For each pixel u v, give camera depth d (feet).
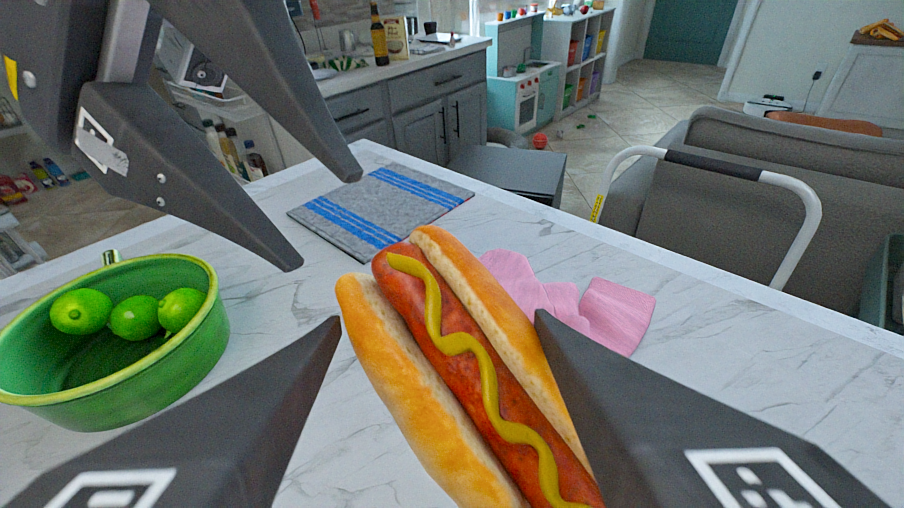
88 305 1.478
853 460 1.141
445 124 6.895
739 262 3.776
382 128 5.802
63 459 1.277
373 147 3.212
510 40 10.300
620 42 13.822
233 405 0.313
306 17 6.374
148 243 2.262
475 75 6.897
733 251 3.763
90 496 0.228
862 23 9.807
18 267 5.970
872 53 9.018
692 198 3.775
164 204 0.506
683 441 0.256
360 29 7.106
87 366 1.542
